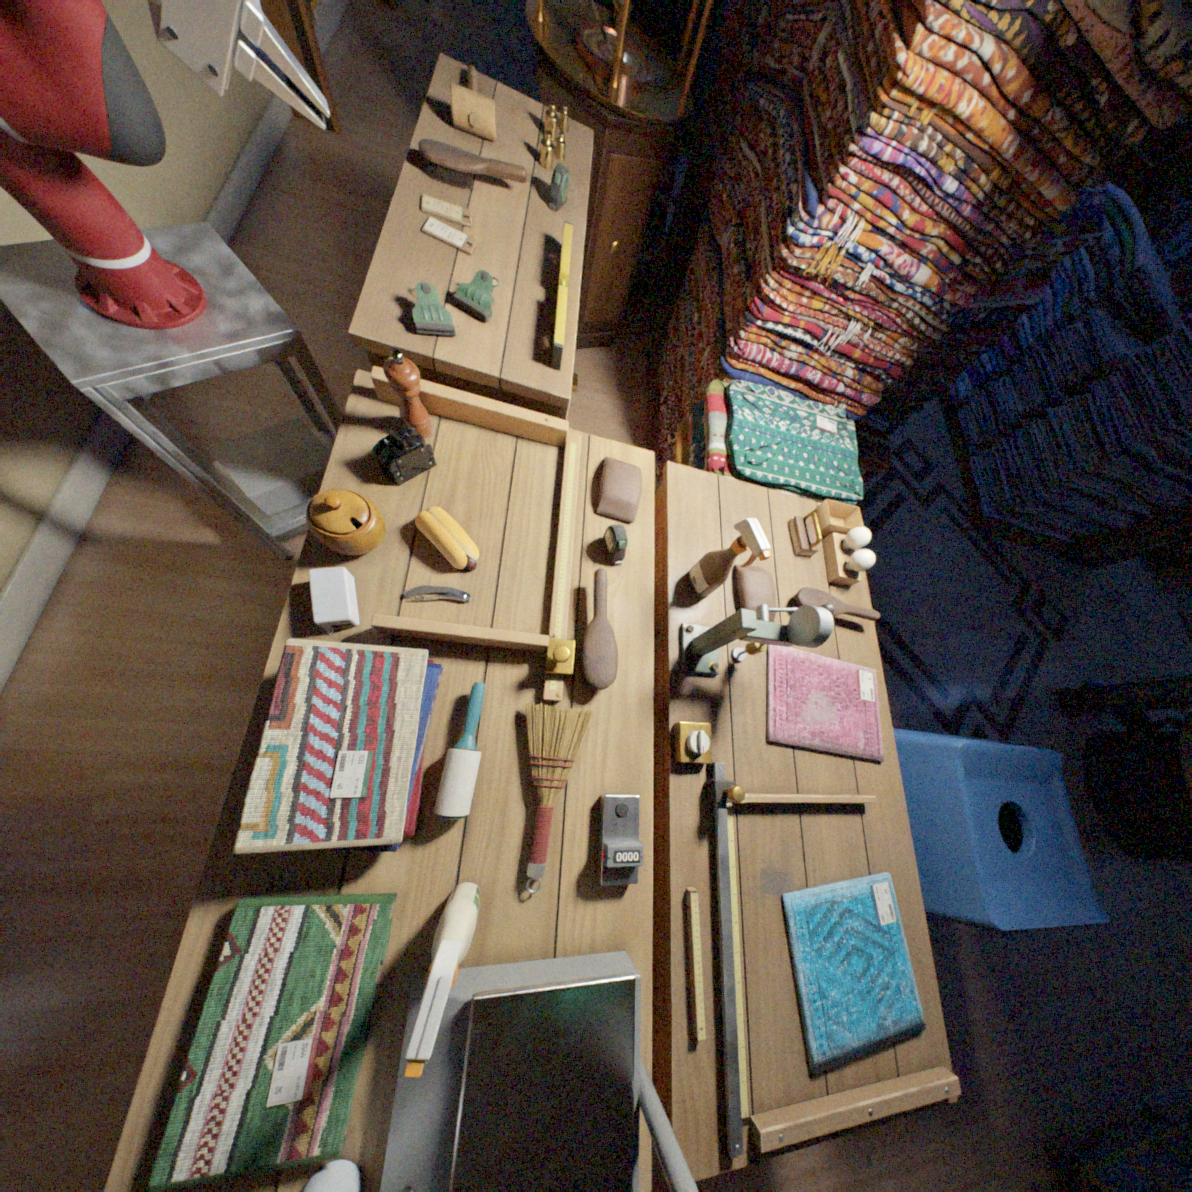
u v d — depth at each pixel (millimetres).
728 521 936
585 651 668
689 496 919
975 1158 1502
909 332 1128
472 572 688
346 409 700
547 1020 460
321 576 579
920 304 1056
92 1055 926
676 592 833
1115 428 2081
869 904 755
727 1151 585
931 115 750
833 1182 1331
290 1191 433
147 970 989
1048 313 2394
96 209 628
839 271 983
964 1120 1530
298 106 356
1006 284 1492
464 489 727
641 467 873
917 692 2097
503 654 666
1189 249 2468
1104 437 2093
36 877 975
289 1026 450
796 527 966
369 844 478
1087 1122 1695
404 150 2037
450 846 567
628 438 1965
